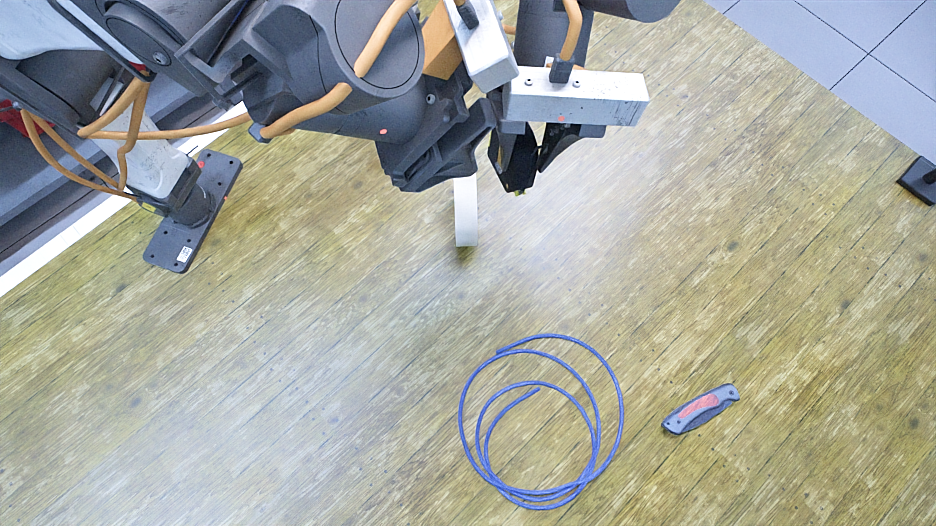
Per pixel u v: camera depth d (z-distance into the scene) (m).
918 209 0.788
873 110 1.720
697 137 0.830
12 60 0.385
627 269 0.763
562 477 0.676
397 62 0.258
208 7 0.261
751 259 0.766
